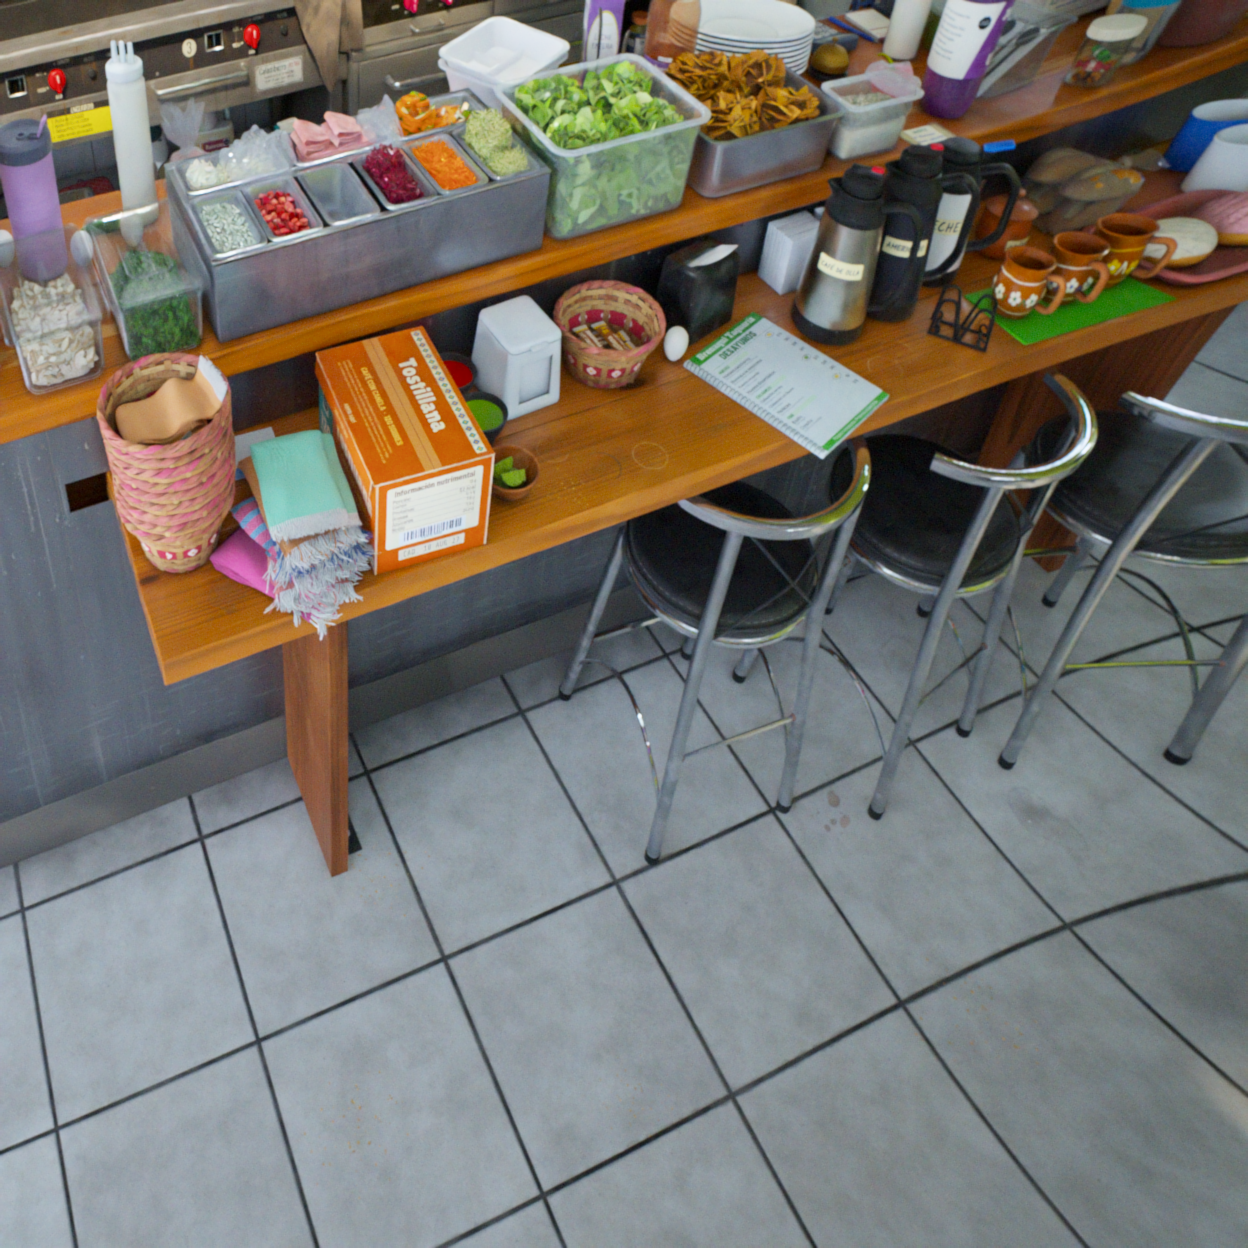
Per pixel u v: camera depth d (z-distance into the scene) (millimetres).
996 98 2176
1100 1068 1908
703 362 1927
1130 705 2384
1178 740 2264
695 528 2056
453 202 1775
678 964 2067
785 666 2510
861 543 2051
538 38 2141
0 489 1779
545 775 2359
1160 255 2021
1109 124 2246
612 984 2051
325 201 1883
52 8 2912
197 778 2353
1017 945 2043
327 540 1585
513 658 2519
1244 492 2035
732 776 2328
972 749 2329
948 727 2370
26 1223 1841
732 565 1811
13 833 2240
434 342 1932
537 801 2318
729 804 2285
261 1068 1990
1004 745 2330
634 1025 1997
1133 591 2593
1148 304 1969
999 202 2069
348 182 1838
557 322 1894
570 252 1891
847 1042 1946
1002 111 2138
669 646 2569
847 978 2022
